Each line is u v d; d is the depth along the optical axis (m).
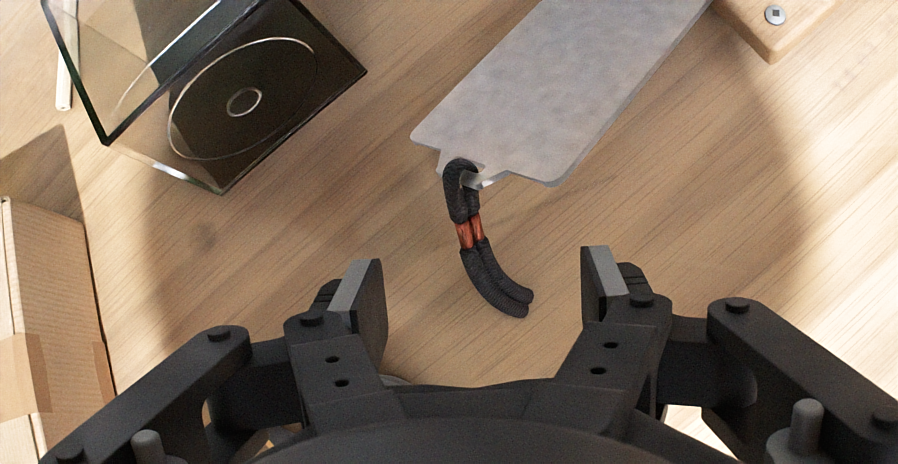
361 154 0.286
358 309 0.163
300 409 0.152
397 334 0.270
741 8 0.243
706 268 0.248
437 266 0.271
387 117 0.286
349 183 0.285
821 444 0.106
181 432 0.126
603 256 0.181
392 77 0.288
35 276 0.269
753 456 0.128
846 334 0.232
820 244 0.239
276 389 0.149
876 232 0.234
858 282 0.233
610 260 0.178
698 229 0.251
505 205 0.269
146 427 0.116
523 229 0.266
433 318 0.268
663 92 0.261
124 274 0.305
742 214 0.247
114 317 0.303
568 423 0.096
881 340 0.228
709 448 0.102
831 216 0.239
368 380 0.117
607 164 0.262
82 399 0.272
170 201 0.304
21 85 0.342
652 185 0.257
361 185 0.283
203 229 0.298
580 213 0.262
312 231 0.285
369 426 0.066
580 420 0.096
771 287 0.241
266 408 0.150
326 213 0.285
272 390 0.149
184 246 0.299
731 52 0.257
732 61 0.257
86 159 0.321
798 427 0.106
